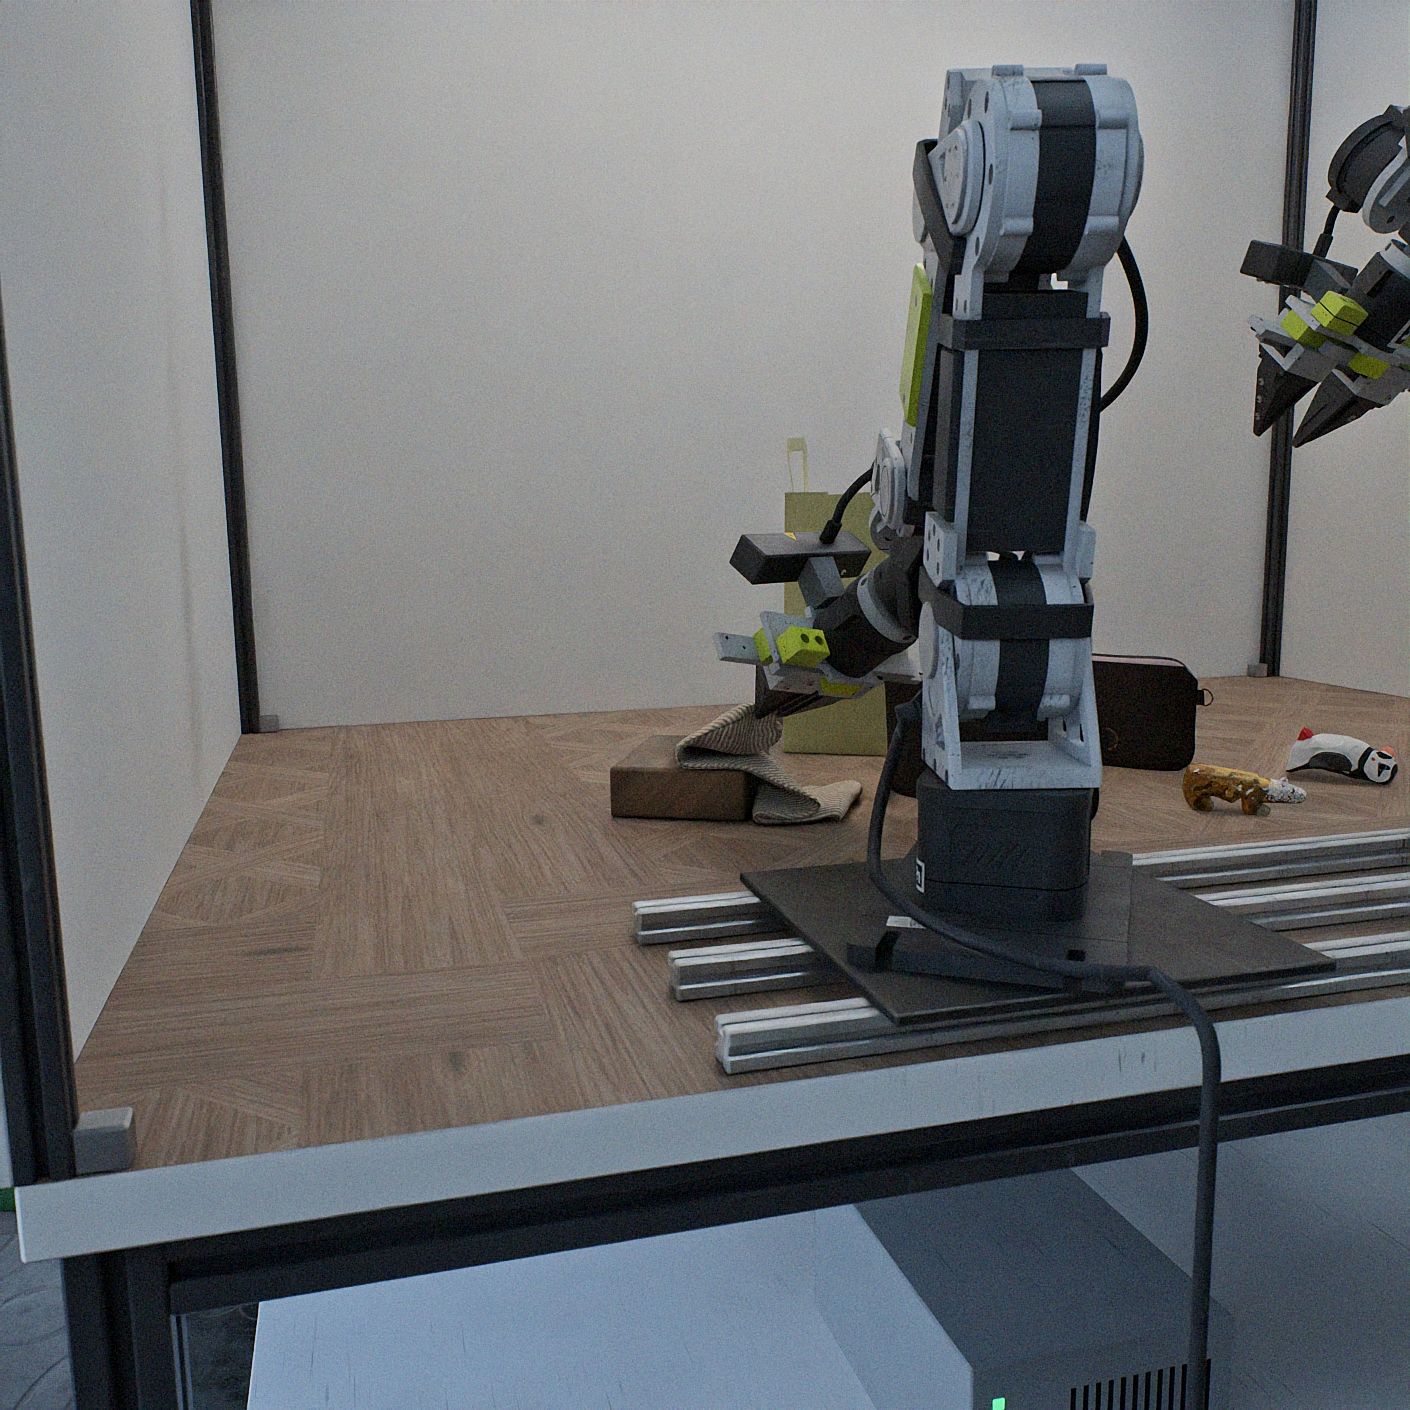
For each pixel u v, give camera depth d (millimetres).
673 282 1498
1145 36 1610
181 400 1062
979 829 634
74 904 581
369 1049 576
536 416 1479
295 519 1426
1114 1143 599
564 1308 1170
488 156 1424
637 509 1526
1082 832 626
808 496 1224
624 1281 1210
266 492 1414
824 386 1565
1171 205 1653
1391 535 1575
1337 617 1669
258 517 1415
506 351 1460
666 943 712
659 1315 1158
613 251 1475
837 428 1577
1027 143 546
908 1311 956
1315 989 620
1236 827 949
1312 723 1393
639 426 1512
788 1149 554
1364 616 1624
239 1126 505
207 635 1154
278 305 1389
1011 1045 570
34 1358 1462
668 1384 1066
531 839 945
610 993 639
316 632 1449
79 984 582
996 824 630
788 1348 1109
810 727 1257
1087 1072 577
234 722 1355
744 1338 1124
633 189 1471
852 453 1587
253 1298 501
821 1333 1129
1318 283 992
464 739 1372
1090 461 630
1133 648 1734
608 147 1457
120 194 814
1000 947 571
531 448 1483
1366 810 996
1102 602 1711
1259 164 1678
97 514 683
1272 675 1783
